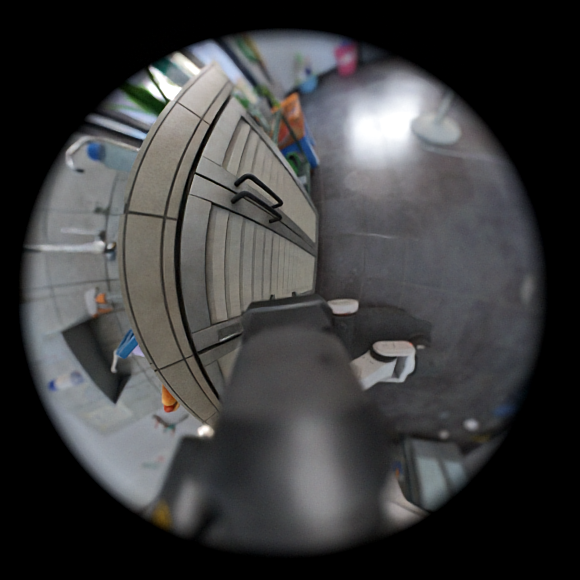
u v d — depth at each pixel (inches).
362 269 22.55
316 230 22.30
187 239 3.84
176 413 10.37
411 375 8.42
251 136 3.88
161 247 2.81
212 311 6.10
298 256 15.87
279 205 7.93
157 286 2.94
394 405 16.37
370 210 17.89
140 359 7.57
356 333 19.81
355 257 23.04
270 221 8.70
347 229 22.61
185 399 3.59
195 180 2.93
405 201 11.83
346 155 15.25
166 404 2.91
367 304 22.92
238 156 4.12
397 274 17.48
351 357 20.72
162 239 2.75
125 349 2.38
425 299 13.49
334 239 25.17
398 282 17.59
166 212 2.49
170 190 2.20
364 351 18.86
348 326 19.32
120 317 5.70
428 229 10.31
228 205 5.17
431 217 8.94
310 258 20.98
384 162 10.60
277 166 7.61
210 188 3.79
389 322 15.47
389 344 12.90
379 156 10.49
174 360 3.56
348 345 20.28
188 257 4.13
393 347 11.80
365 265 21.93
